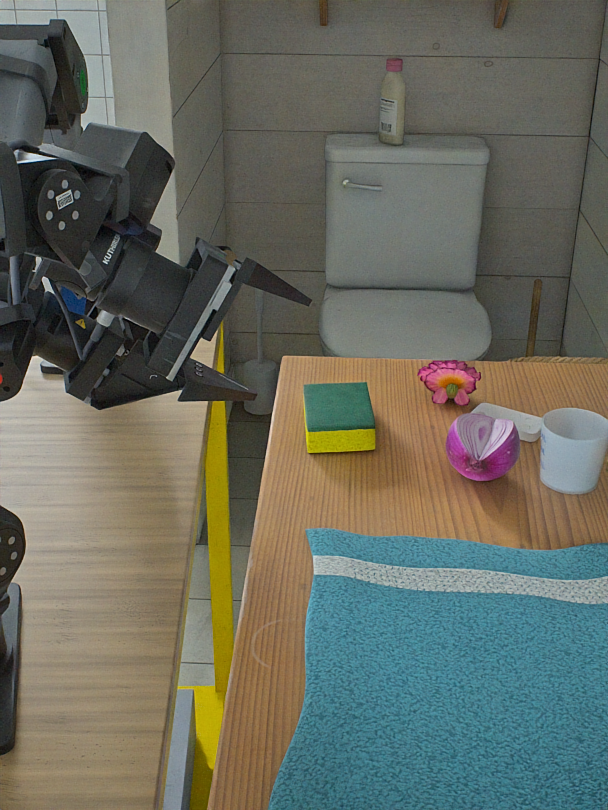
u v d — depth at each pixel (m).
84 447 1.101
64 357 0.954
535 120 2.726
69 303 0.950
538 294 2.813
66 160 0.739
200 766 1.652
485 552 0.889
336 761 0.684
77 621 0.850
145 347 0.834
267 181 2.839
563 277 2.929
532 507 0.964
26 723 0.749
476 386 1.185
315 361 1.242
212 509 1.621
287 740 0.707
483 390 1.177
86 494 1.020
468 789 0.665
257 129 2.775
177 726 1.593
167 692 0.778
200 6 2.321
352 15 2.627
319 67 2.692
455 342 2.362
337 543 0.898
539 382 1.195
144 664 0.805
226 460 1.581
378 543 0.900
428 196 2.636
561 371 1.221
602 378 1.205
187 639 2.144
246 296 3.003
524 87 2.688
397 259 2.721
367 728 0.711
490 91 2.697
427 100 2.717
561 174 2.788
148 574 0.906
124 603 0.871
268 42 2.669
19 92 0.938
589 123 2.722
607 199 2.521
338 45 2.663
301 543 0.911
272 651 0.787
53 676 0.792
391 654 0.778
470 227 2.669
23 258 0.915
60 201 0.696
